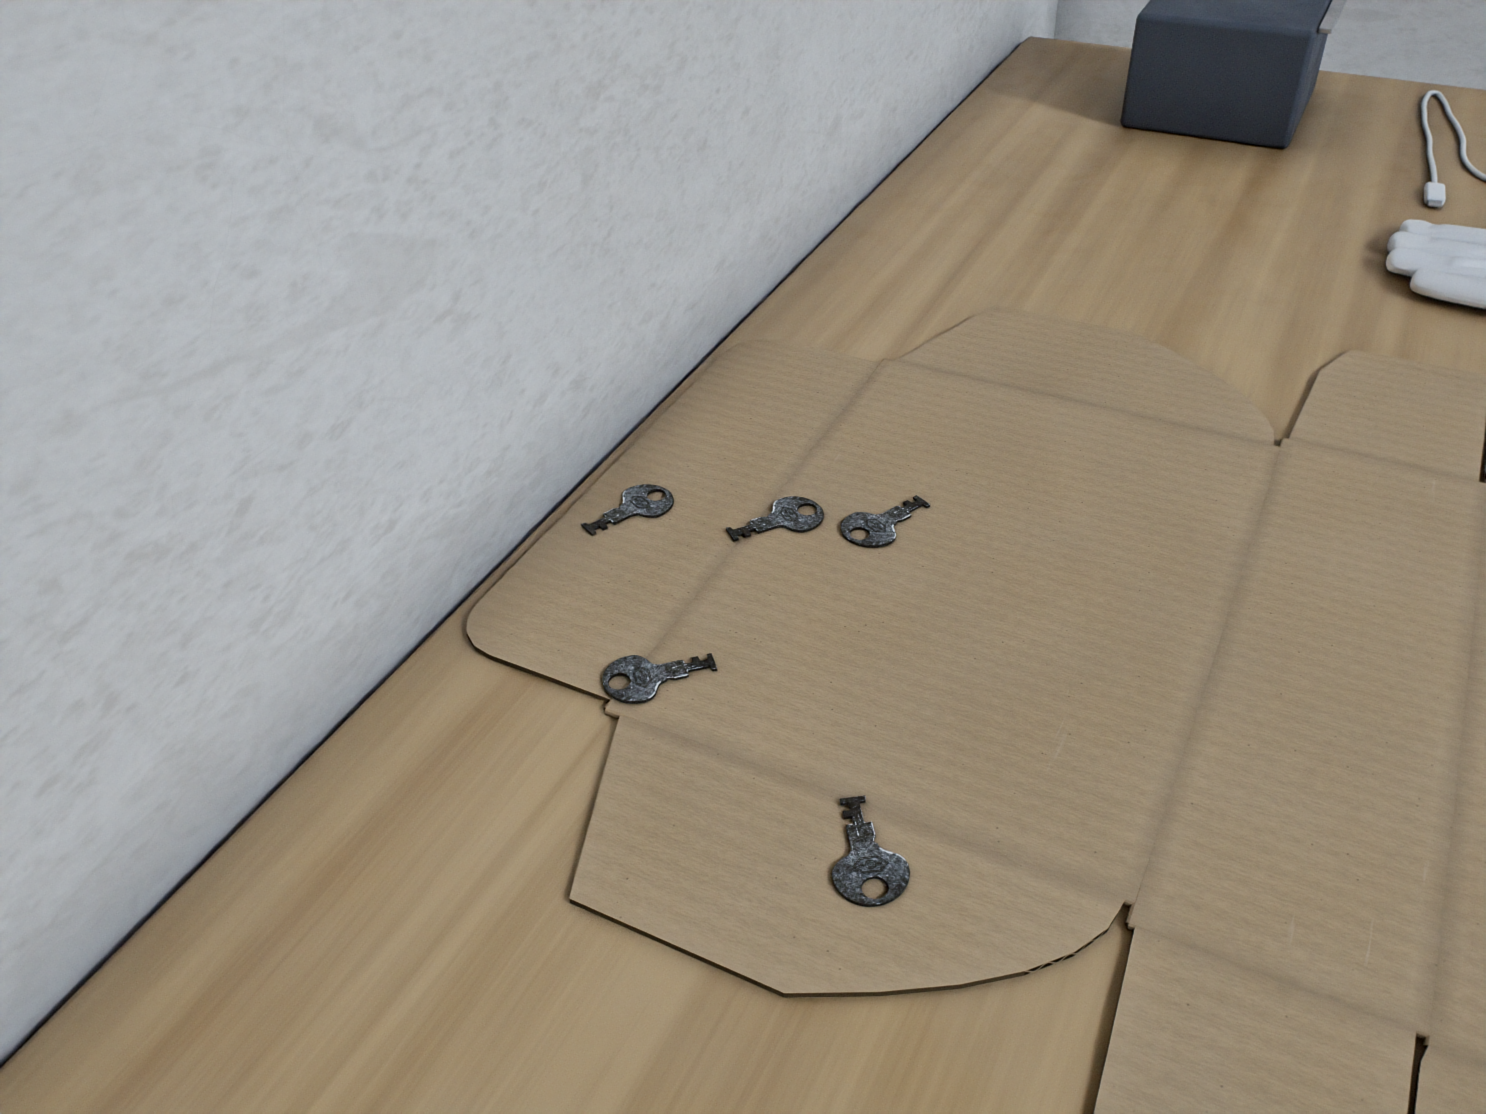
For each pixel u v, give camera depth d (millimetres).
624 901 386
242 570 396
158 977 375
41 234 304
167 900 398
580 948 377
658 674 459
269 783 435
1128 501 528
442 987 369
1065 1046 347
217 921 389
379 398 432
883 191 784
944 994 361
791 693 451
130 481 348
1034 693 446
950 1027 353
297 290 384
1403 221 725
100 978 375
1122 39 1068
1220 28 782
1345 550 499
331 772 435
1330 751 420
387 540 457
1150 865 388
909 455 560
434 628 498
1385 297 658
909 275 697
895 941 371
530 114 464
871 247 726
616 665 463
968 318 658
